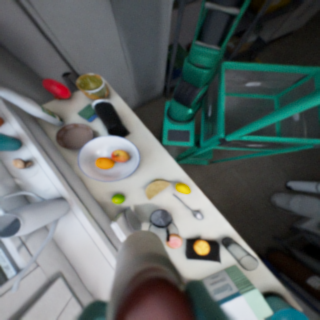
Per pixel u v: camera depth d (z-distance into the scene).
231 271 0.399
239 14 0.184
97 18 0.585
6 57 0.682
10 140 0.307
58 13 0.517
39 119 0.481
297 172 1.385
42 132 0.459
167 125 0.614
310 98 0.171
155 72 1.066
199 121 1.453
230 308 0.320
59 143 0.445
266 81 0.486
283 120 0.537
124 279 0.060
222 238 0.430
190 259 0.396
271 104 0.572
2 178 0.302
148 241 0.095
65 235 0.308
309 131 0.441
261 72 0.447
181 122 0.574
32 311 0.191
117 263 0.083
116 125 0.384
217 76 0.445
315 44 1.646
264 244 1.268
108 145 0.441
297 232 1.240
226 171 1.372
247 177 1.366
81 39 0.632
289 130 0.509
